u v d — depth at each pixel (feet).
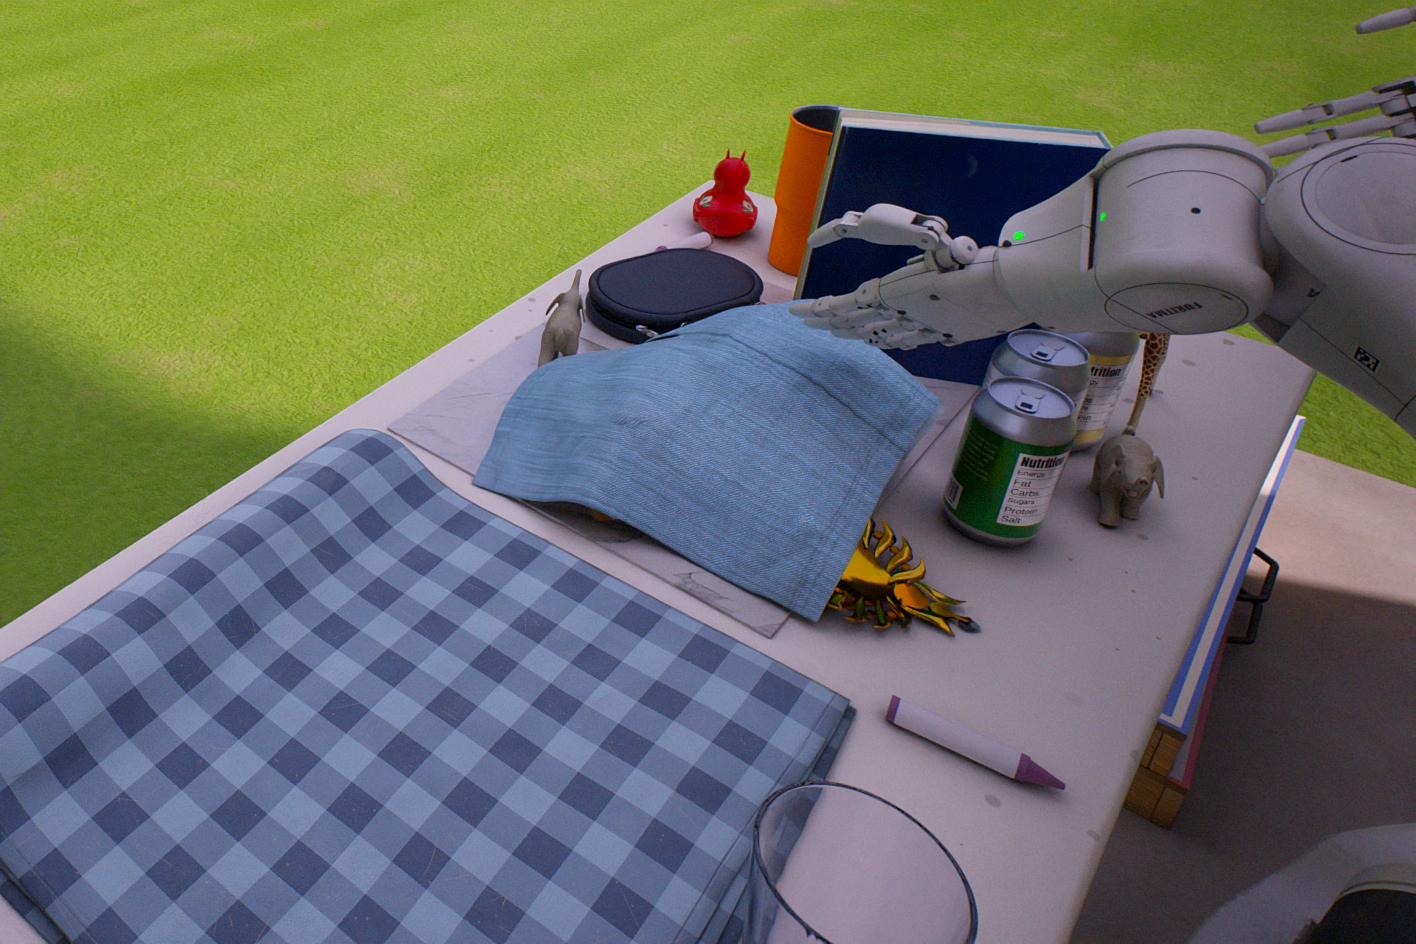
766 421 3.086
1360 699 6.080
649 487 3.093
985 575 3.092
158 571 2.881
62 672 2.587
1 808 2.380
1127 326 2.392
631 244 4.634
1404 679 6.206
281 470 3.382
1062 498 3.366
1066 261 2.409
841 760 2.592
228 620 2.809
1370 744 5.858
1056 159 3.458
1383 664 6.280
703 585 3.011
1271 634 6.408
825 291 3.797
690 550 3.072
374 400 3.688
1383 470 8.017
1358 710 6.022
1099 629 2.950
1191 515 3.325
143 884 2.279
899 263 3.699
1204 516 3.324
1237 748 5.785
